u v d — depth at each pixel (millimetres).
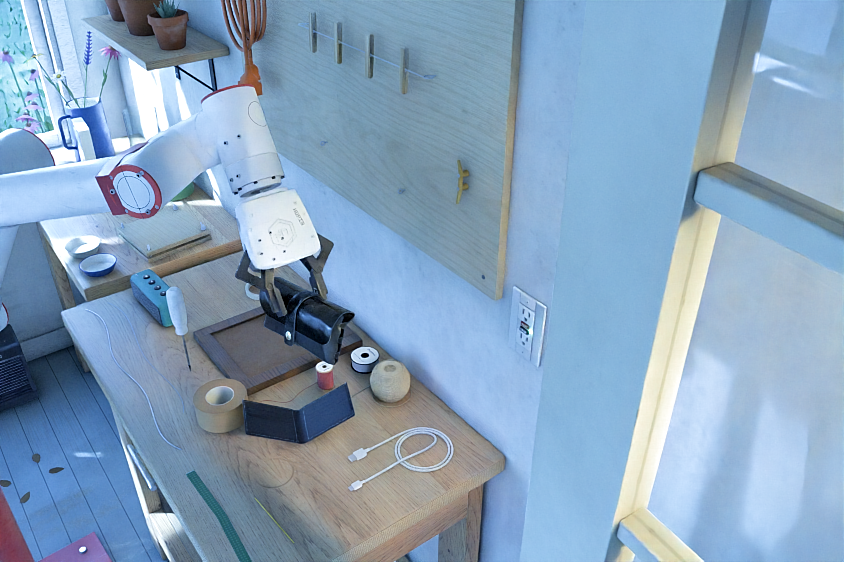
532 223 1075
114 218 2081
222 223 2058
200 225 1985
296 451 1348
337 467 1317
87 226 2042
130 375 1520
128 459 1924
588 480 661
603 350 591
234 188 1054
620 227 534
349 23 1259
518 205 1087
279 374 1499
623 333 564
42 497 2261
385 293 1509
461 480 1294
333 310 1033
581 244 576
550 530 744
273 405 1399
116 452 2422
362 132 1343
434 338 1410
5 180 1078
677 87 455
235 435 1381
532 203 1061
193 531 1199
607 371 594
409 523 1247
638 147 497
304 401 1459
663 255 506
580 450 658
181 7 1898
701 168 470
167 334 1636
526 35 962
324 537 1192
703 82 437
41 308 2757
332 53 1337
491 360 1278
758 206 437
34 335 2787
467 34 1029
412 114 1199
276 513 1231
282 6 1429
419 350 1473
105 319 1681
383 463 1326
